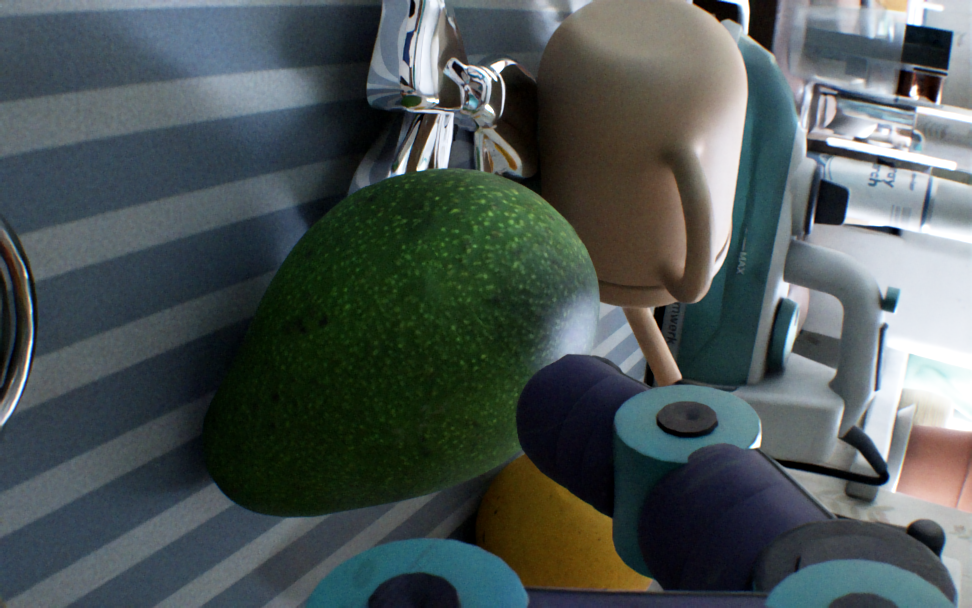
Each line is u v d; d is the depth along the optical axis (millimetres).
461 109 235
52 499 165
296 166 212
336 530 264
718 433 87
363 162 217
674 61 255
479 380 166
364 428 168
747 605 53
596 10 274
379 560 59
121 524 183
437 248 166
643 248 294
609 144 264
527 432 102
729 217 310
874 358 535
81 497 172
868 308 525
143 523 190
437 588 56
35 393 156
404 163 216
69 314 160
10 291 147
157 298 181
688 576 76
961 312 890
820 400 542
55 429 162
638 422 90
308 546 252
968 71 2231
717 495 78
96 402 171
